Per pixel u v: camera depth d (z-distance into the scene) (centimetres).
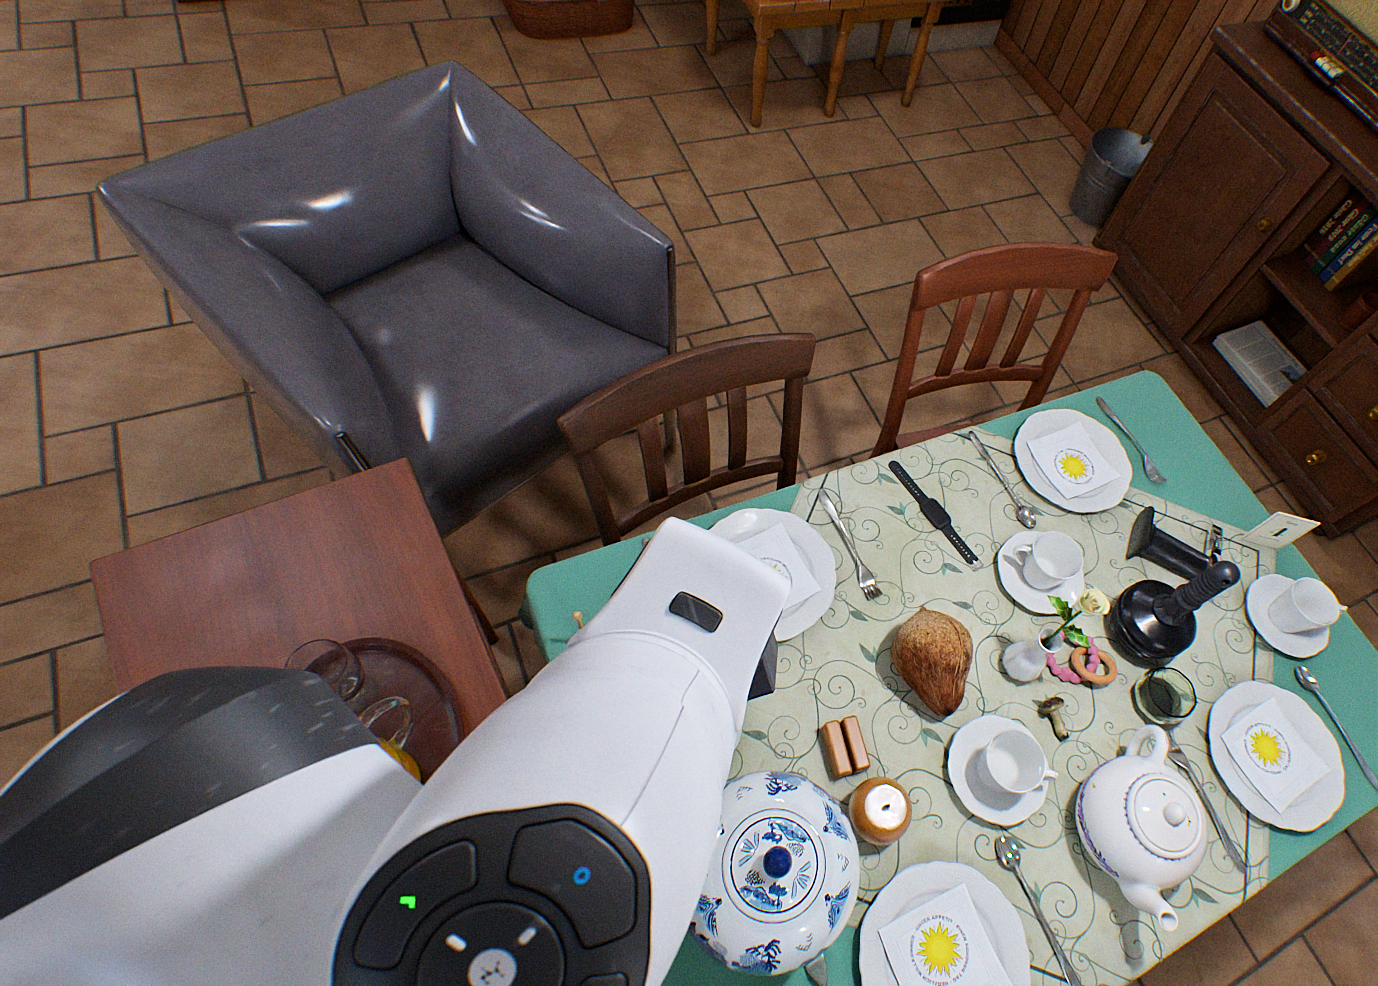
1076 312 145.9
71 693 151.3
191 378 188.8
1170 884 90.0
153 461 177.0
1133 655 112.0
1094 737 106.5
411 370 144.8
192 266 120.3
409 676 98.4
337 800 22.6
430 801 18.0
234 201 133.6
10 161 210.5
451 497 142.8
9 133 215.0
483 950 16.8
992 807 97.9
